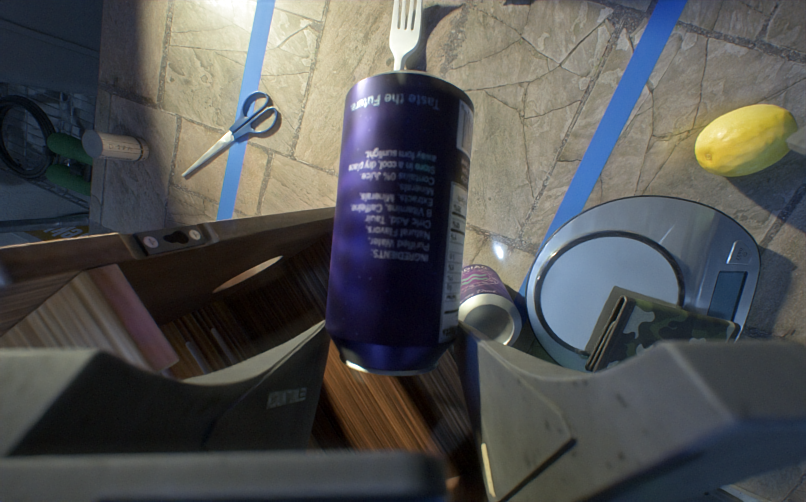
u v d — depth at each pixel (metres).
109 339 0.103
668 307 0.306
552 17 0.318
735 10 0.288
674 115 0.314
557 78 0.328
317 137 0.394
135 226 0.482
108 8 0.416
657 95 0.314
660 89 0.312
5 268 0.084
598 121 0.329
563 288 0.336
